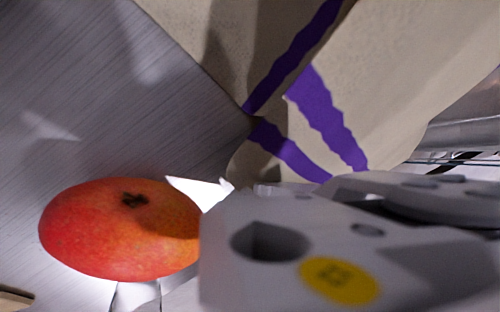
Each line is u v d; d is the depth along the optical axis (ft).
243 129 0.309
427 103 0.228
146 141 0.275
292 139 0.223
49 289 0.444
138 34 0.197
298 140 0.226
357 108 0.199
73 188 0.174
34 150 0.241
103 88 0.219
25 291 0.423
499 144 1.485
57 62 0.193
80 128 0.239
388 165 0.478
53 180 0.274
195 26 0.204
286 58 0.251
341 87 0.172
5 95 0.199
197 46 0.216
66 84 0.207
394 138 0.285
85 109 0.227
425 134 1.674
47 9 0.169
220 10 0.201
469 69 0.201
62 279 0.433
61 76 0.201
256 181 0.317
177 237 0.195
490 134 1.391
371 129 0.235
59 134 0.237
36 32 0.176
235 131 0.307
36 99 0.208
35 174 0.261
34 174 0.260
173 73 0.229
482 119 1.295
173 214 0.192
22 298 0.423
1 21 0.166
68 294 0.481
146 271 0.206
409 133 0.313
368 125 0.227
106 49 0.197
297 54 0.251
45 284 0.428
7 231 0.308
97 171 0.284
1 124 0.214
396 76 0.175
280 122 0.196
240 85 0.259
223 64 0.236
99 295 0.530
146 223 0.174
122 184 0.195
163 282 0.591
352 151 0.262
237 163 0.242
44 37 0.179
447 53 0.170
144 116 0.252
